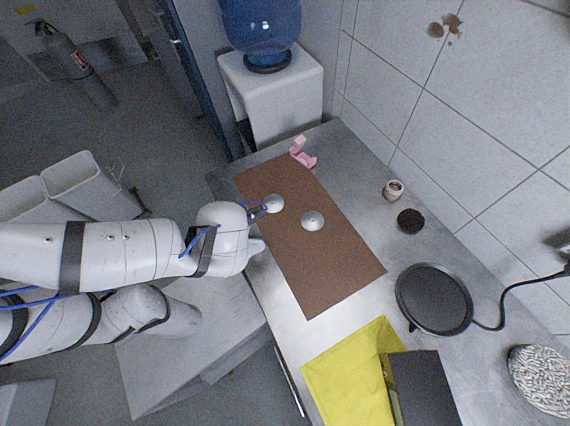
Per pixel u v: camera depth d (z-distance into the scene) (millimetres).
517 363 527
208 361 703
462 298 611
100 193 1419
